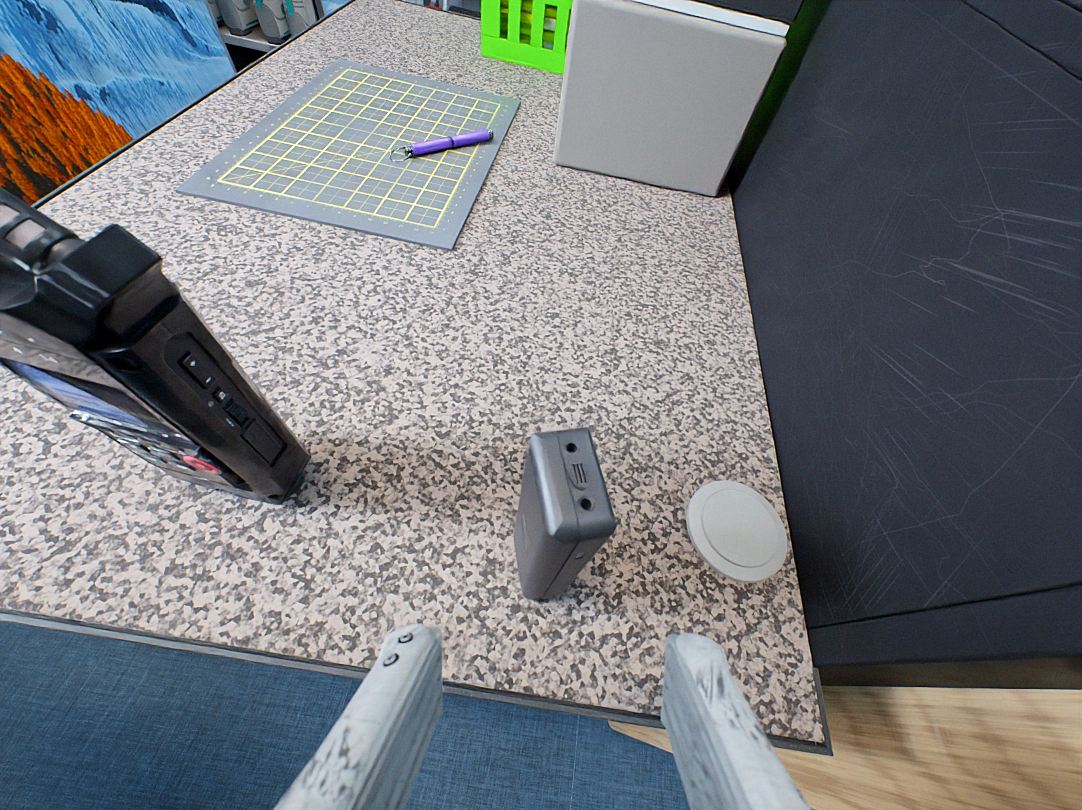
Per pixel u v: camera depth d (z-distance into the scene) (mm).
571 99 381
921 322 186
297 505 213
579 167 430
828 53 312
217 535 200
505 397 267
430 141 398
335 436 236
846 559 202
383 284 305
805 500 240
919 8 226
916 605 163
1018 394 143
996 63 175
